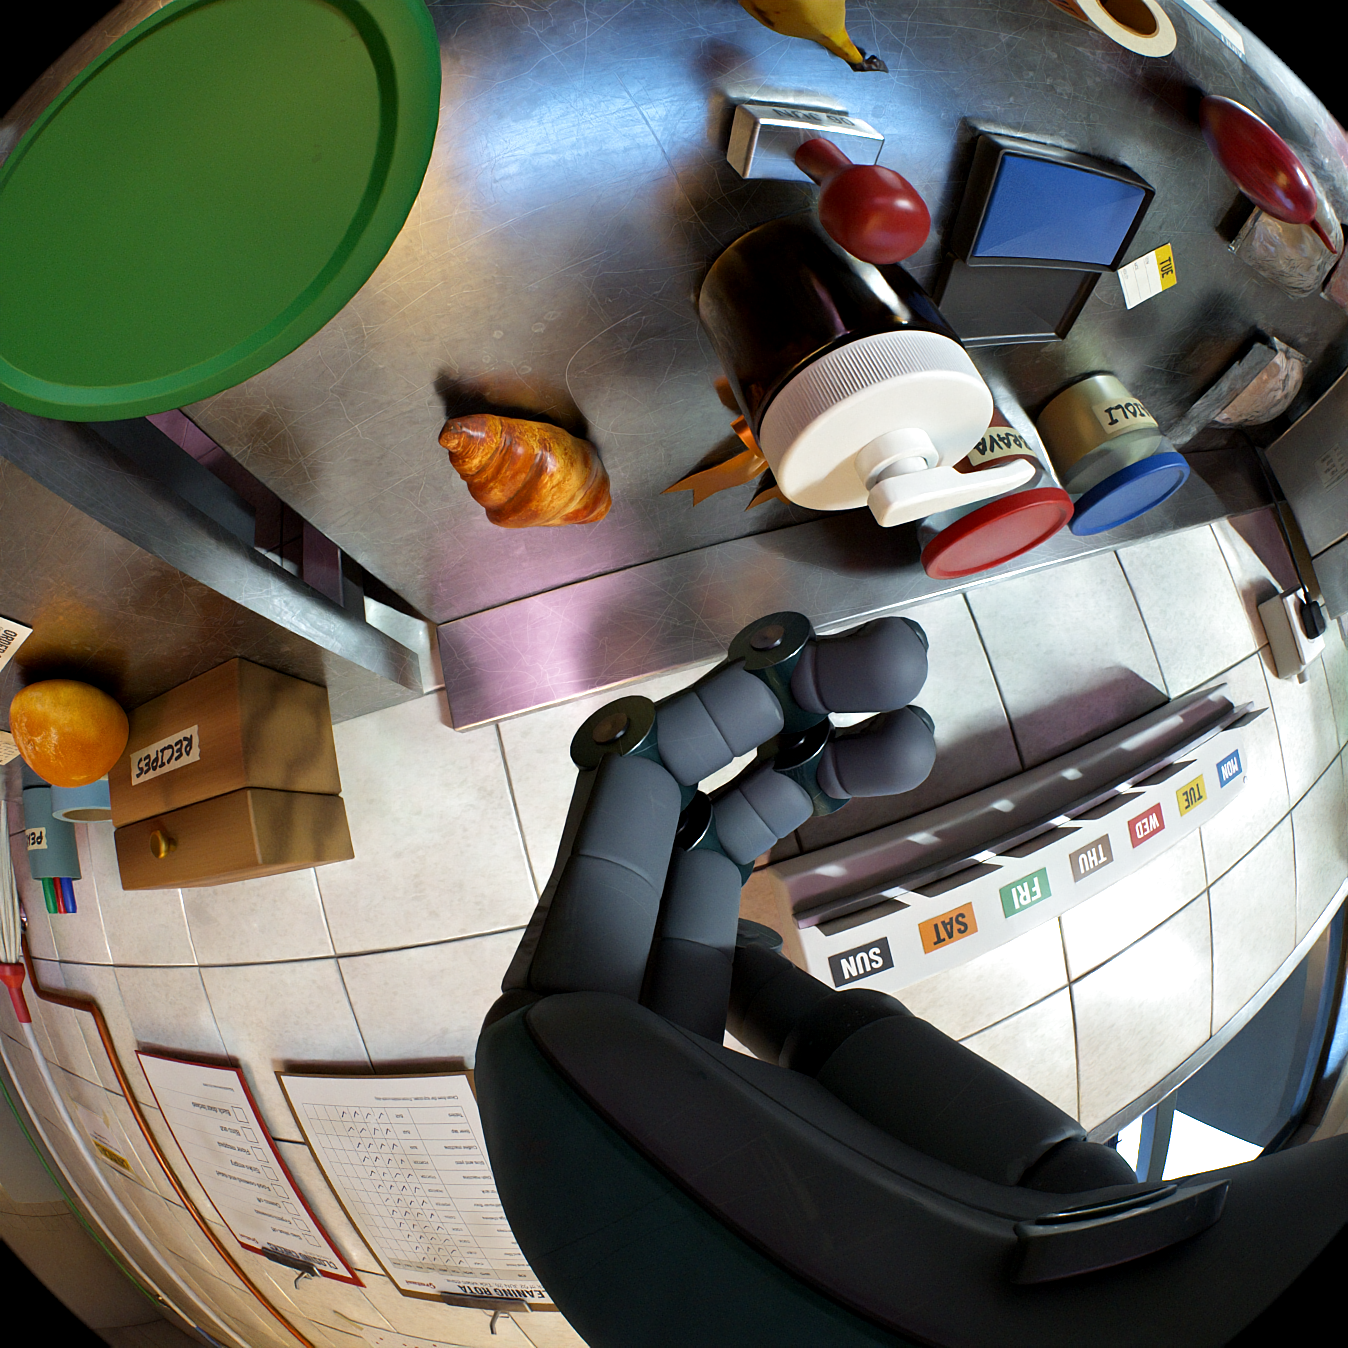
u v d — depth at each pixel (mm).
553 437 265
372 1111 377
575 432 290
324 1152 364
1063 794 348
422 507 310
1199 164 98
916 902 340
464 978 421
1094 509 341
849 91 120
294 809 311
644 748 91
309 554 432
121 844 277
